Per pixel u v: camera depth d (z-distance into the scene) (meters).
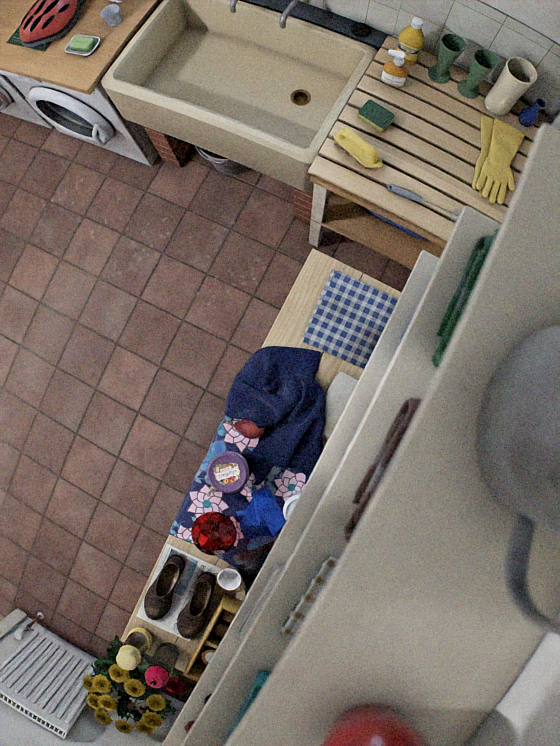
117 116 1.841
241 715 0.753
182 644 1.591
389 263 2.405
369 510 0.505
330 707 0.496
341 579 0.498
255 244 2.407
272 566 1.136
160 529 2.393
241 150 1.657
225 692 0.814
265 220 2.408
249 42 1.746
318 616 0.497
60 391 2.400
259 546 1.594
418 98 1.521
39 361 2.401
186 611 1.544
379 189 1.505
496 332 0.500
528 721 0.428
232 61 1.751
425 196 1.505
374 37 1.527
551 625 0.322
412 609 0.497
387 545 0.498
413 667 0.497
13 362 2.403
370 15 1.459
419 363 0.820
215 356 2.401
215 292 2.404
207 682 1.132
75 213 2.410
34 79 1.706
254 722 0.496
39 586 2.390
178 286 2.405
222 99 1.749
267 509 1.573
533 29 1.160
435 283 0.821
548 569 0.498
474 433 0.499
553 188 0.502
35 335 2.403
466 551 0.498
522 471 0.389
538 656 0.487
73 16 1.475
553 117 1.499
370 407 0.821
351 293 1.596
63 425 2.400
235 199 2.409
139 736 1.944
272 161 1.638
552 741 0.374
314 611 0.499
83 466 2.397
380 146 1.507
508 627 0.497
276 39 1.658
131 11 1.514
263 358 1.581
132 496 2.395
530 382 0.403
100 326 2.403
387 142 1.519
